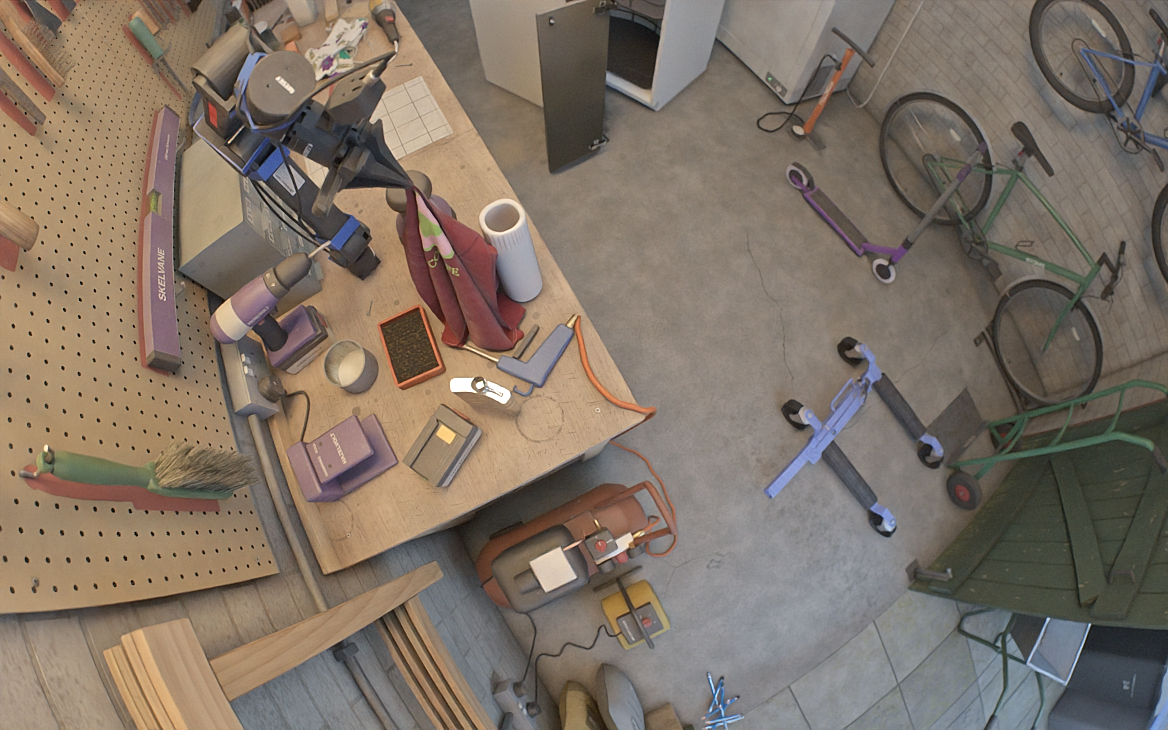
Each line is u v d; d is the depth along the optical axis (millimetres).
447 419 702
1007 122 1270
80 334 308
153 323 434
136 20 424
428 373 756
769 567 1502
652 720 1304
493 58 1931
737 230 1864
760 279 1802
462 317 739
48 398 237
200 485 379
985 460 1309
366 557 702
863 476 1577
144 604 279
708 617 1461
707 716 1314
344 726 454
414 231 553
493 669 1096
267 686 380
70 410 266
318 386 783
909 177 1974
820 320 1752
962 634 1295
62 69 236
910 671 1325
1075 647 795
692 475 1603
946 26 1272
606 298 1786
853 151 2007
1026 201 1379
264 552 509
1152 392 730
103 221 382
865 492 1442
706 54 2001
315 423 764
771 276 1806
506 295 822
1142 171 625
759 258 1828
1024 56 967
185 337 533
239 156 485
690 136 2008
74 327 300
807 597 1461
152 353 418
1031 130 1157
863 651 1378
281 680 410
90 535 237
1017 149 1292
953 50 1327
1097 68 556
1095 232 1027
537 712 994
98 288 356
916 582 1403
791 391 1676
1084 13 510
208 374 564
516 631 1462
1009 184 1232
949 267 1825
